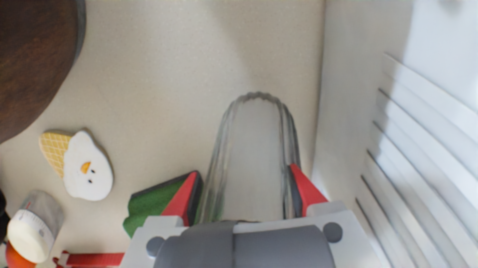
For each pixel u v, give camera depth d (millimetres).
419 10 84
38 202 227
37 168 229
